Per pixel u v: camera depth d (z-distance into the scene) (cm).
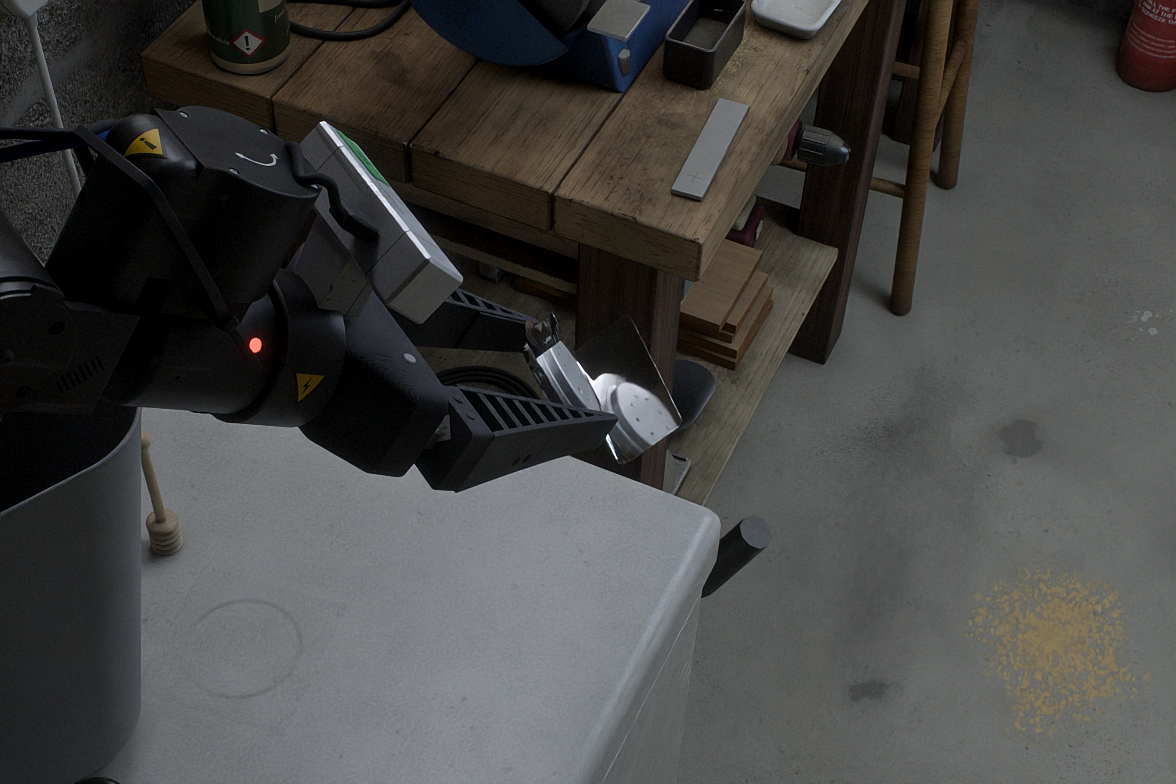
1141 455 234.2
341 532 116.1
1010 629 215.1
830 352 244.5
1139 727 206.4
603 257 142.9
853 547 222.7
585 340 151.0
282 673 108.8
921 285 254.6
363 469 70.9
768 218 231.0
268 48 141.5
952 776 201.4
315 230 68.7
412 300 65.9
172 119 61.8
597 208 133.6
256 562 114.3
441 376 210.3
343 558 114.7
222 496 117.8
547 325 80.0
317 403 69.2
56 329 59.3
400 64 144.4
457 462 71.1
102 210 60.9
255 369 64.6
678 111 141.4
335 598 112.6
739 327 213.1
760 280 214.7
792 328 217.7
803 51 147.0
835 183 220.2
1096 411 239.2
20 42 133.4
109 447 91.6
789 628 214.2
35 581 84.3
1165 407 240.1
